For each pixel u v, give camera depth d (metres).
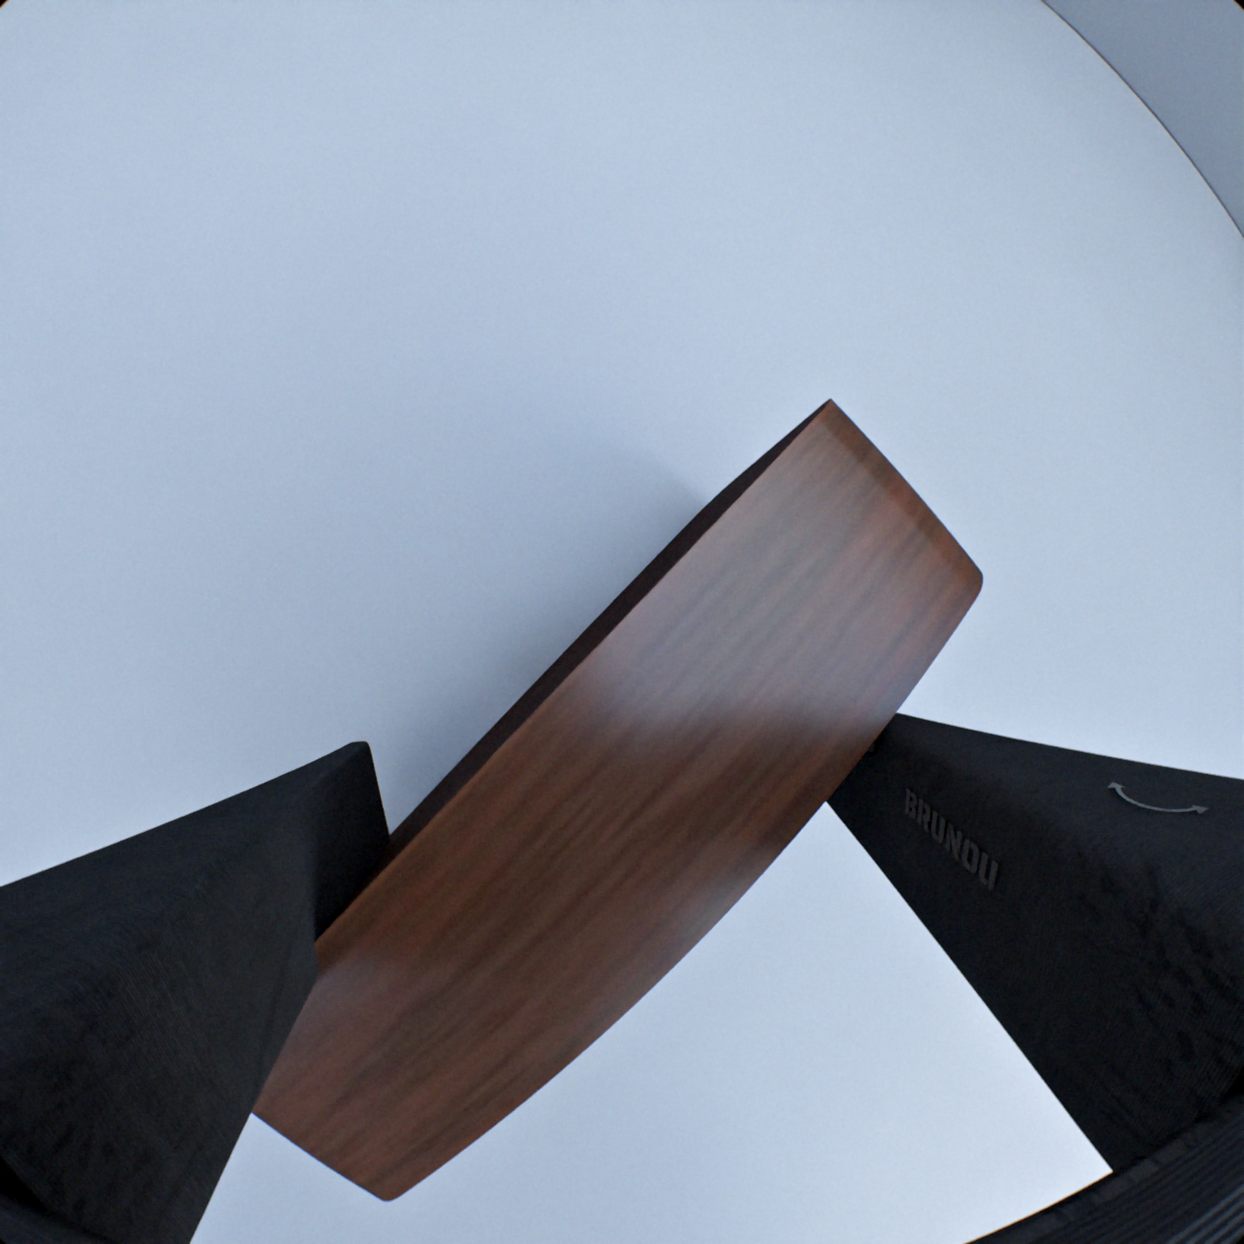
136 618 0.126
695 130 0.158
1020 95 0.192
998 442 0.167
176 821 0.060
